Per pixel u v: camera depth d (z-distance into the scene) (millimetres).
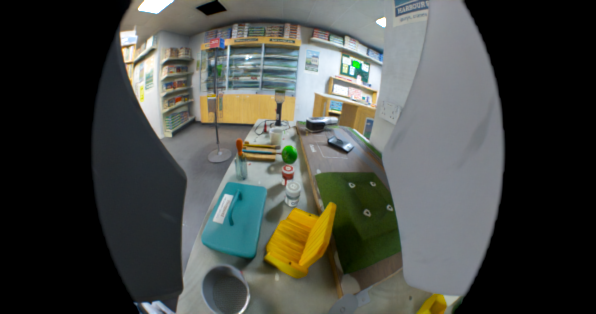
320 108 1877
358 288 130
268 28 2467
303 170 433
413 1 228
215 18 1900
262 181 361
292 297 138
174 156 1669
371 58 2938
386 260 161
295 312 118
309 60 3175
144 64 1235
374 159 502
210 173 1559
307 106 3644
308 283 160
